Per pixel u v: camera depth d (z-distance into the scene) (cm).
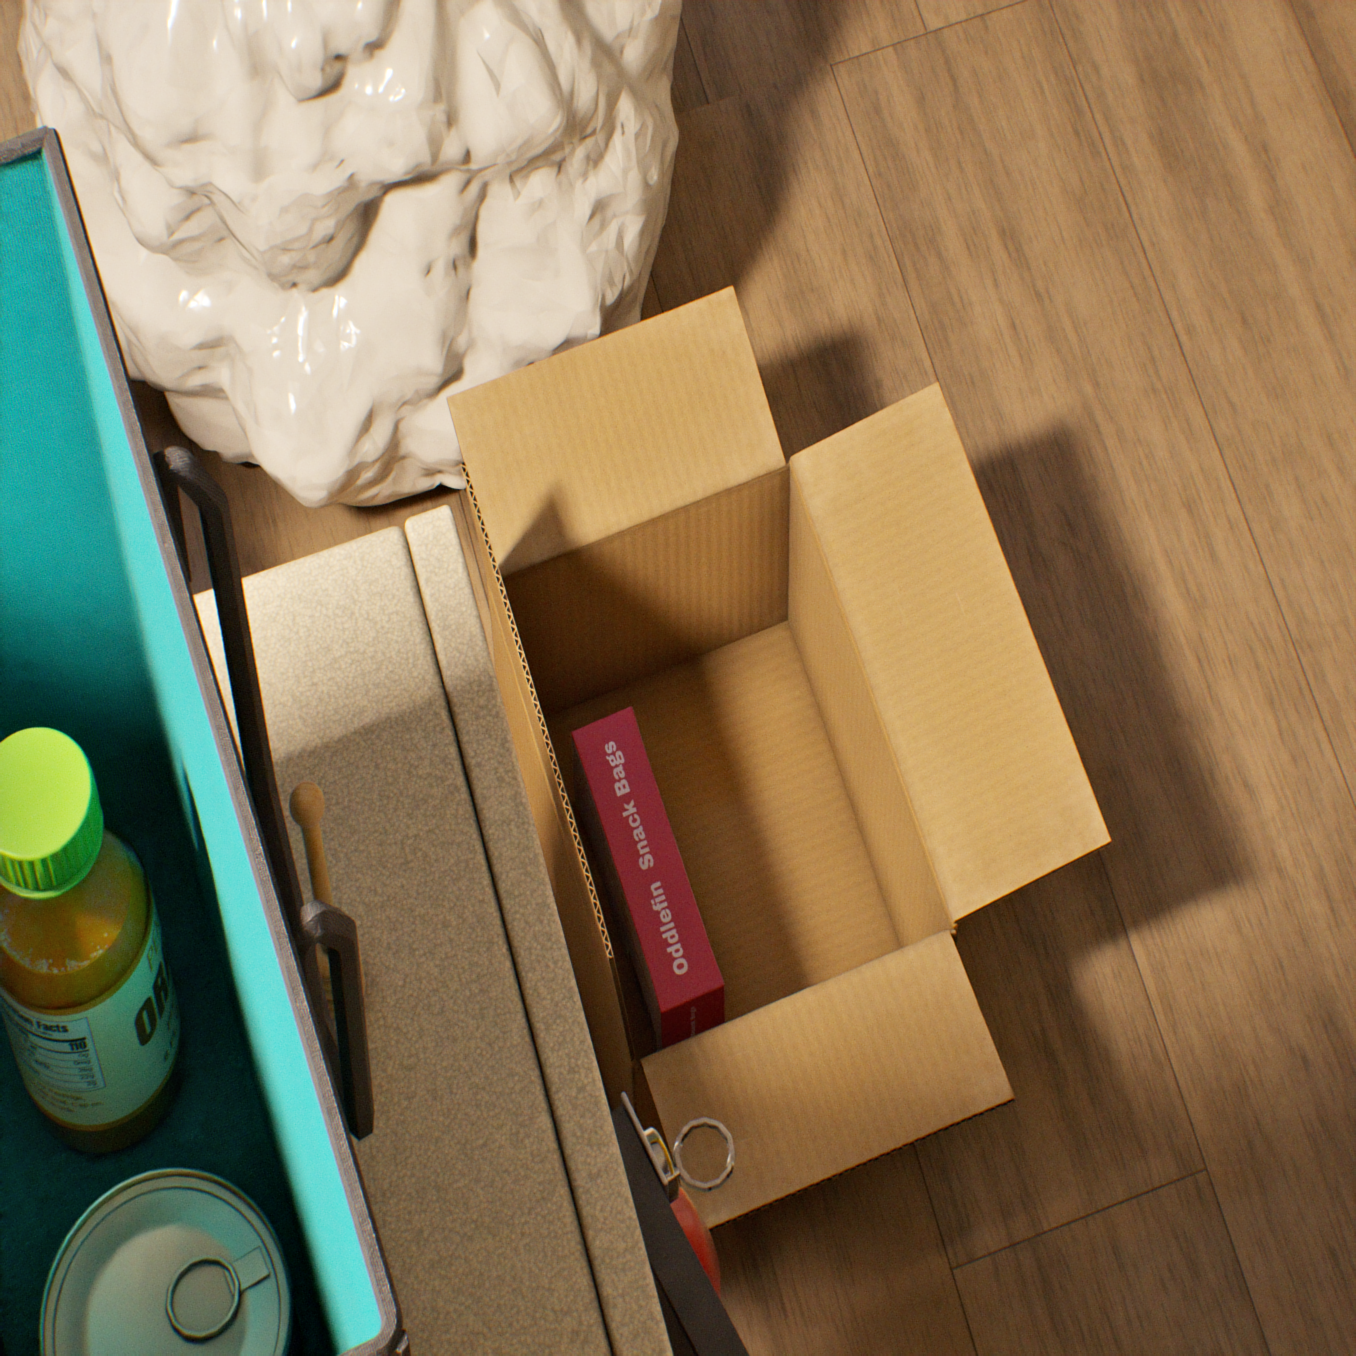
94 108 227.0
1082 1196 220.8
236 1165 120.0
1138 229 254.0
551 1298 118.4
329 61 216.9
